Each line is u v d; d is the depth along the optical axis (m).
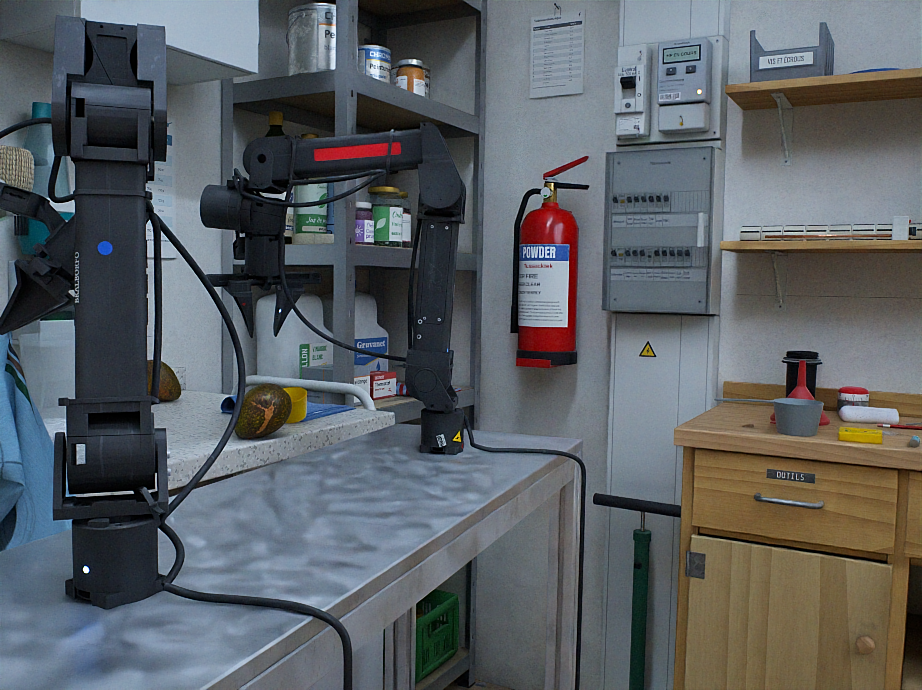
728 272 1.999
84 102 0.691
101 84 0.667
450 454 1.185
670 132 1.951
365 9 2.332
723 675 1.620
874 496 1.473
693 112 1.894
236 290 1.201
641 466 2.062
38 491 0.885
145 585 0.628
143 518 0.634
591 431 2.190
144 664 0.520
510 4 2.234
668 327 2.011
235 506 0.892
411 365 1.176
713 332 1.961
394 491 0.970
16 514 0.894
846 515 1.497
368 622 0.685
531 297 2.067
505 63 2.251
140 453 0.632
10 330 0.896
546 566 2.274
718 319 1.993
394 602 0.728
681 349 1.999
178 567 0.633
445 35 2.335
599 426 2.179
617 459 2.092
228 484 0.988
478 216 2.257
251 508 0.886
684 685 1.660
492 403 2.327
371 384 2.014
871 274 1.848
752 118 1.952
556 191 2.096
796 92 1.763
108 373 0.635
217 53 1.585
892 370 1.838
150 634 0.565
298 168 1.178
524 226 2.079
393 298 2.467
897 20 1.793
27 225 1.447
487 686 2.358
